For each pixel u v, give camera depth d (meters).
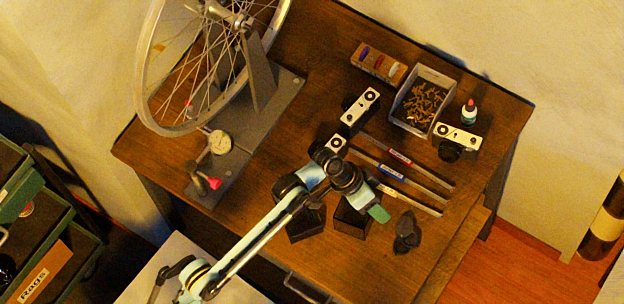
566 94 2.183
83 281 3.063
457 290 2.998
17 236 2.697
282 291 2.766
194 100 2.336
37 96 2.215
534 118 2.363
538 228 2.908
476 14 2.130
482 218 2.811
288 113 2.328
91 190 2.892
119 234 3.157
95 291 3.083
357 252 2.173
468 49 2.277
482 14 2.116
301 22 2.429
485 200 2.780
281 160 2.279
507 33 2.119
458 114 2.293
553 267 3.006
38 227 2.704
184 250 2.407
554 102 2.243
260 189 2.253
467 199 2.205
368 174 2.001
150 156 2.308
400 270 2.149
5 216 2.383
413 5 2.260
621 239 3.026
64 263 2.973
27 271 2.636
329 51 2.389
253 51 2.085
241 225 2.220
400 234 2.164
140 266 3.106
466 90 2.318
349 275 2.153
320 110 2.325
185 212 2.888
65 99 2.077
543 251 3.007
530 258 3.023
